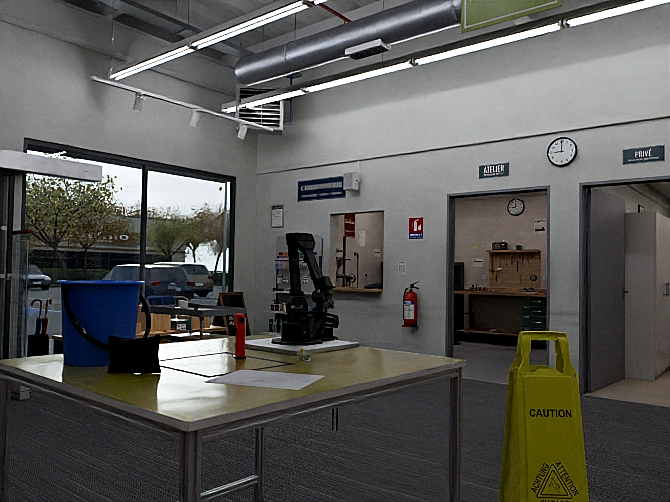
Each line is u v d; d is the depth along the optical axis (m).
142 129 7.195
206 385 1.505
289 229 8.253
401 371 1.769
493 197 10.211
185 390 1.438
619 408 5.090
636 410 5.024
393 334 7.061
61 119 6.394
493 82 6.339
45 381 1.585
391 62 6.030
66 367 1.743
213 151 8.081
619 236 6.467
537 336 2.330
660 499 3.015
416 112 6.960
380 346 7.178
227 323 7.671
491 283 10.203
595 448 3.892
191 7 6.730
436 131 6.775
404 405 5.071
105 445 3.784
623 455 3.749
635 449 3.884
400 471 3.378
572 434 2.220
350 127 7.603
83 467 3.359
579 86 5.753
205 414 1.202
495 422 4.537
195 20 7.175
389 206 7.164
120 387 1.462
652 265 6.473
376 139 7.326
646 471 3.447
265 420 1.317
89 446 3.757
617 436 4.194
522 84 6.129
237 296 8.013
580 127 5.695
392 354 2.137
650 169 5.322
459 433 2.010
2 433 1.834
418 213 6.893
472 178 6.460
